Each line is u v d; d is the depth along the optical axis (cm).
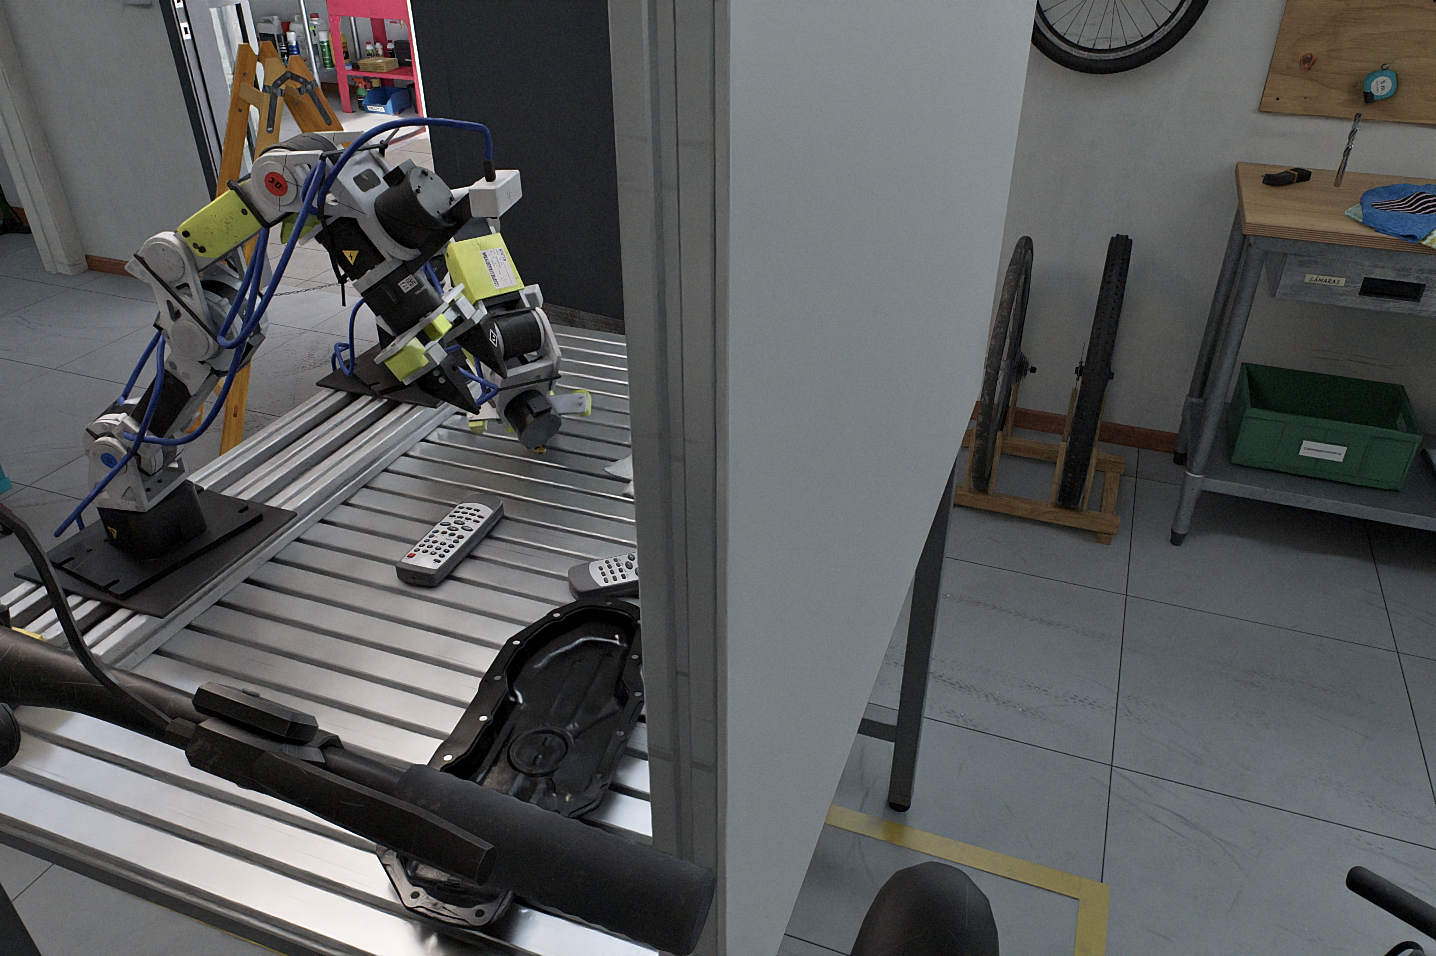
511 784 93.0
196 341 97.5
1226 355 252.5
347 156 85.8
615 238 337.5
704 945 62.6
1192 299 301.1
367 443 139.1
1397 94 258.2
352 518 129.8
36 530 287.0
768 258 44.4
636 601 115.9
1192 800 207.8
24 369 373.2
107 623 106.1
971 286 121.5
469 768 93.3
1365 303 239.2
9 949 114.0
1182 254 296.1
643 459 45.9
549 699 102.5
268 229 90.2
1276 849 197.8
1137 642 248.6
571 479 137.9
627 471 138.9
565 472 139.4
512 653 103.9
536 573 121.4
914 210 76.0
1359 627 253.6
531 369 125.2
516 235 357.2
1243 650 246.3
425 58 341.0
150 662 107.1
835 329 58.9
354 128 681.9
